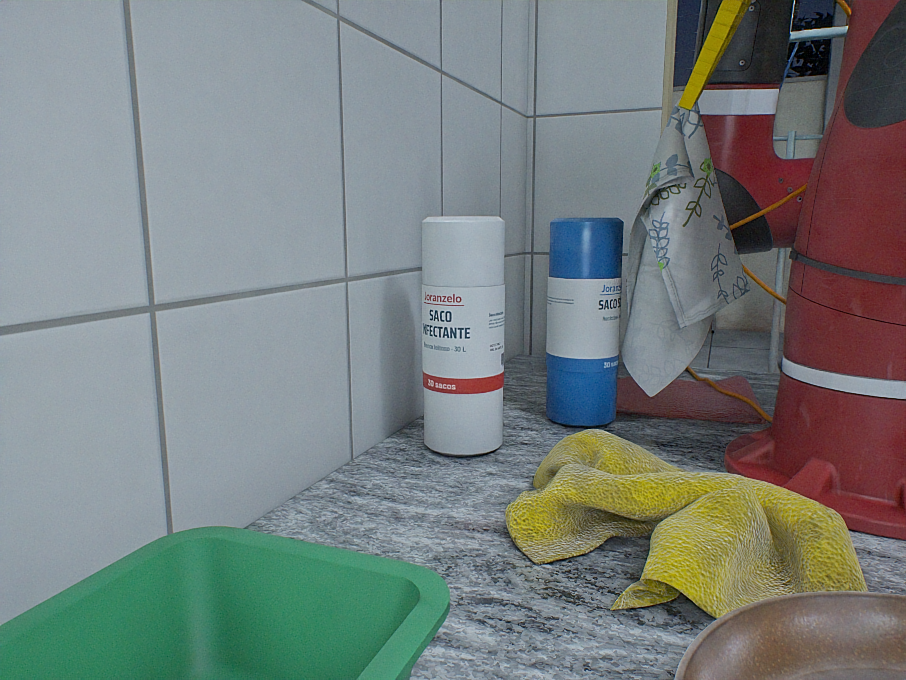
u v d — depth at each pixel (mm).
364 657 264
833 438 462
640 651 308
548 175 988
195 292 388
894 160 396
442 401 553
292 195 468
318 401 515
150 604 272
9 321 289
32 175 294
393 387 633
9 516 294
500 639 317
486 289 537
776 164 733
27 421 299
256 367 443
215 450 412
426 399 570
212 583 291
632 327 628
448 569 381
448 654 306
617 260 621
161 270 364
